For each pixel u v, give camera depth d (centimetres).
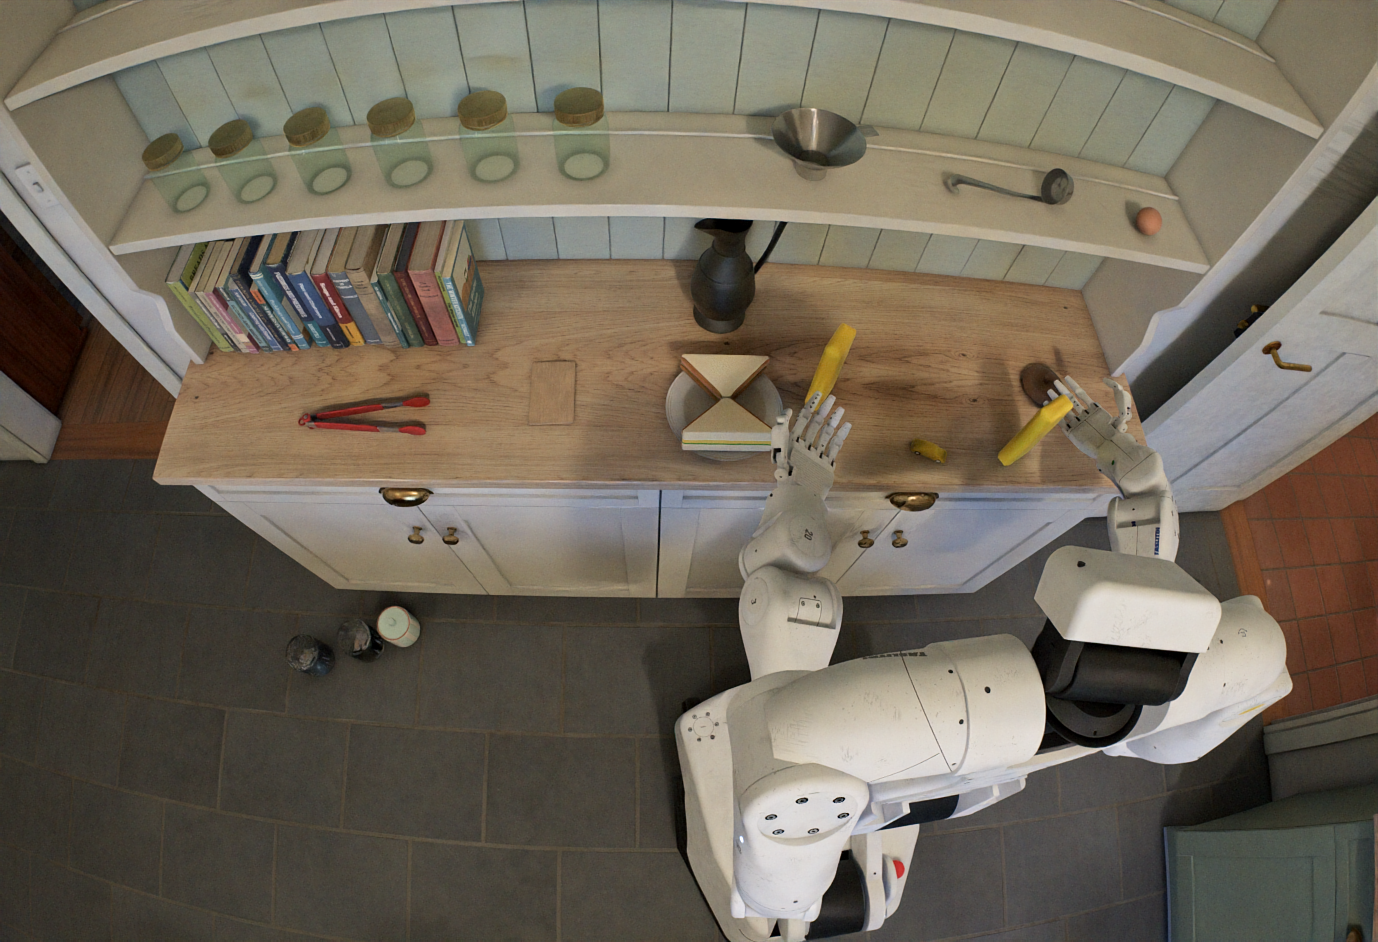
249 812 157.9
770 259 124.5
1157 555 81.9
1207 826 147.2
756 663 73.5
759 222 115.7
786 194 87.5
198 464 103.8
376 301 102.8
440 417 109.3
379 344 114.7
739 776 47.6
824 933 118.0
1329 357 117.5
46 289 194.2
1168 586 40.7
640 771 170.6
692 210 86.5
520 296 119.9
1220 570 199.8
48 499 190.2
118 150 79.7
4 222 249.3
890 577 170.7
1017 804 169.0
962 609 191.8
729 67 86.8
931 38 80.4
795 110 86.5
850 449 110.2
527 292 120.3
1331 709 151.7
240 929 144.0
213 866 150.3
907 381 116.2
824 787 43.5
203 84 79.7
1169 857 159.8
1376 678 183.4
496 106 77.5
